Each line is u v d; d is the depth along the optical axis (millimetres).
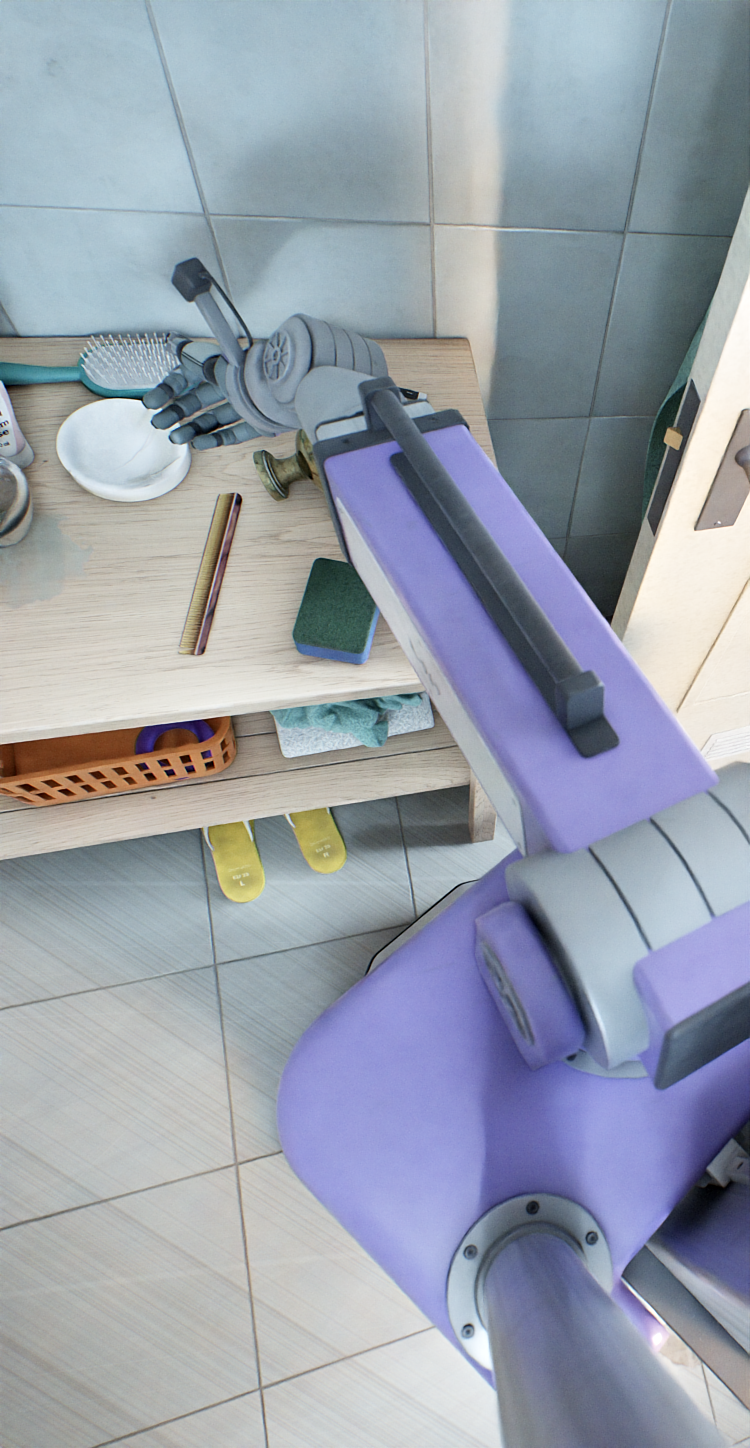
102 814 1285
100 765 1168
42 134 774
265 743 1378
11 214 828
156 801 1309
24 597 853
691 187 985
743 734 1592
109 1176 1332
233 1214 1357
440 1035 547
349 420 597
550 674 492
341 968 1511
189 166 829
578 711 466
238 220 889
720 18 830
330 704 1350
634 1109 563
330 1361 1329
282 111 806
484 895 584
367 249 954
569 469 1387
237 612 903
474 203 936
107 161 807
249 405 704
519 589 488
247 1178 1377
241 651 891
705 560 957
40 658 838
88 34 717
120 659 857
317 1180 509
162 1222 1331
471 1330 494
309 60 774
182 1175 1356
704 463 790
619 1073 567
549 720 479
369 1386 1332
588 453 1363
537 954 415
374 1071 531
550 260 1026
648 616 1038
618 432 1336
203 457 948
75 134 780
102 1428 1236
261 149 832
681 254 1066
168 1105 1381
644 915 418
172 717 863
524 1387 271
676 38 836
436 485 524
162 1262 1315
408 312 1041
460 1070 544
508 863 599
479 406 1063
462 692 485
